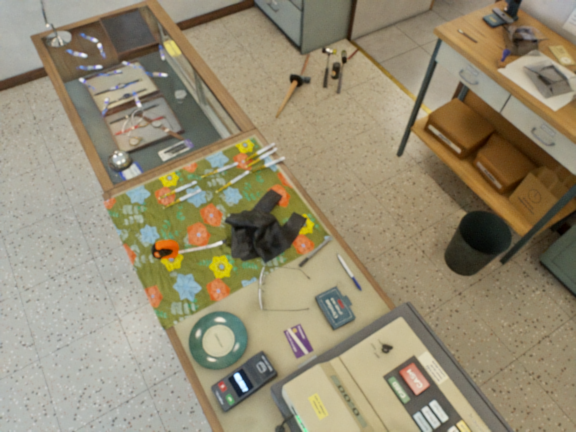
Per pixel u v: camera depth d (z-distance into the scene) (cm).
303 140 282.6
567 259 213.4
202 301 125.2
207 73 178.8
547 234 246.0
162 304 124.6
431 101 303.5
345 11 318.7
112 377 201.8
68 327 214.4
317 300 124.4
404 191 261.2
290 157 274.7
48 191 258.6
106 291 224.8
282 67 321.4
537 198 207.6
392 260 236.1
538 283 229.6
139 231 137.6
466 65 196.7
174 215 140.9
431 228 247.4
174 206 142.8
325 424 89.1
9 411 193.6
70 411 193.8
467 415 96.7
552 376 204.0
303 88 309.3
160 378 201.8
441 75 318.3
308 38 319.3
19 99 300.5
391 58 328.3
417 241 242.7
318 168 270.1
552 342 212.7
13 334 212.3
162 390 199.0
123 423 191.4
